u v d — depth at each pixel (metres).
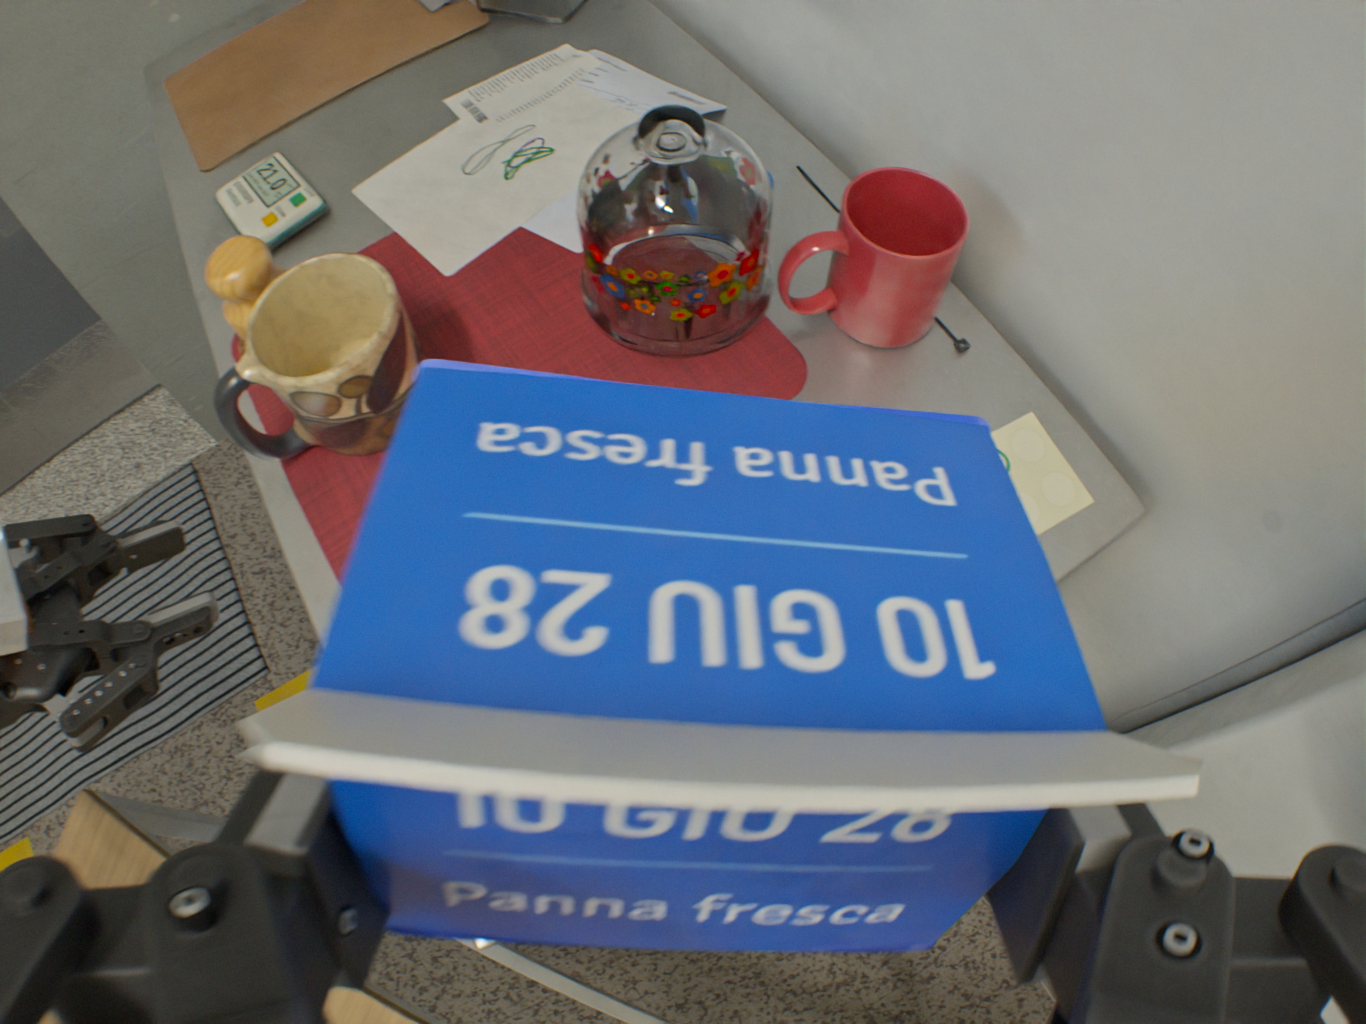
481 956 1.069
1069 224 0.481
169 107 0.716
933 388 0.557
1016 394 0.555
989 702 0.071
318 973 0.070
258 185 0.623
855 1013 1.032
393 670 0.065
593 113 0.663
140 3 0.709
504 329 0.577
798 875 0.082
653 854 0.078
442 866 0.079
